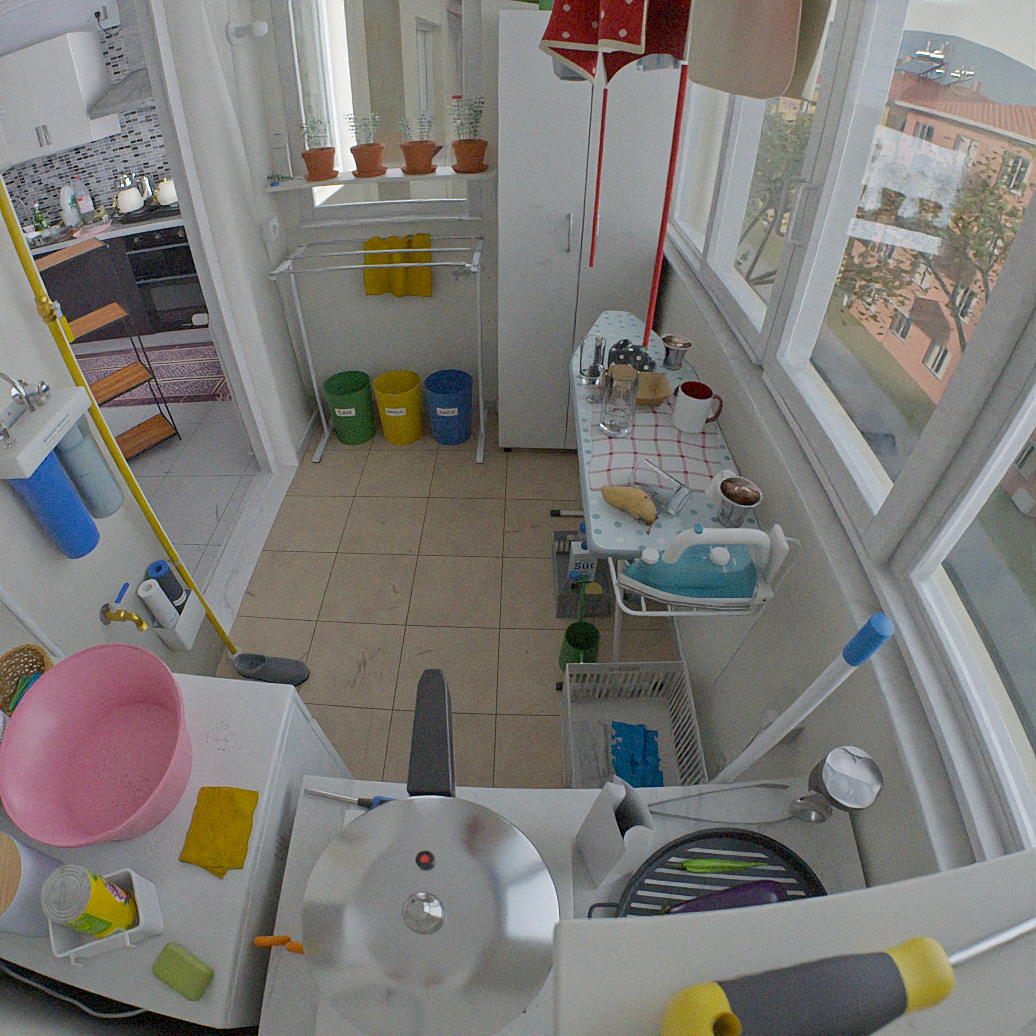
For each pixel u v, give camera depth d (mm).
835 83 743
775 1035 118
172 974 509
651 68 1118
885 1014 120
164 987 515
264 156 1834
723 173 1347
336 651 1857
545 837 685
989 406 556
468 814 505
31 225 2950
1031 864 166
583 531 1987
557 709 1731
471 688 1778
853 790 610
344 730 1656
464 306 2429
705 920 168
